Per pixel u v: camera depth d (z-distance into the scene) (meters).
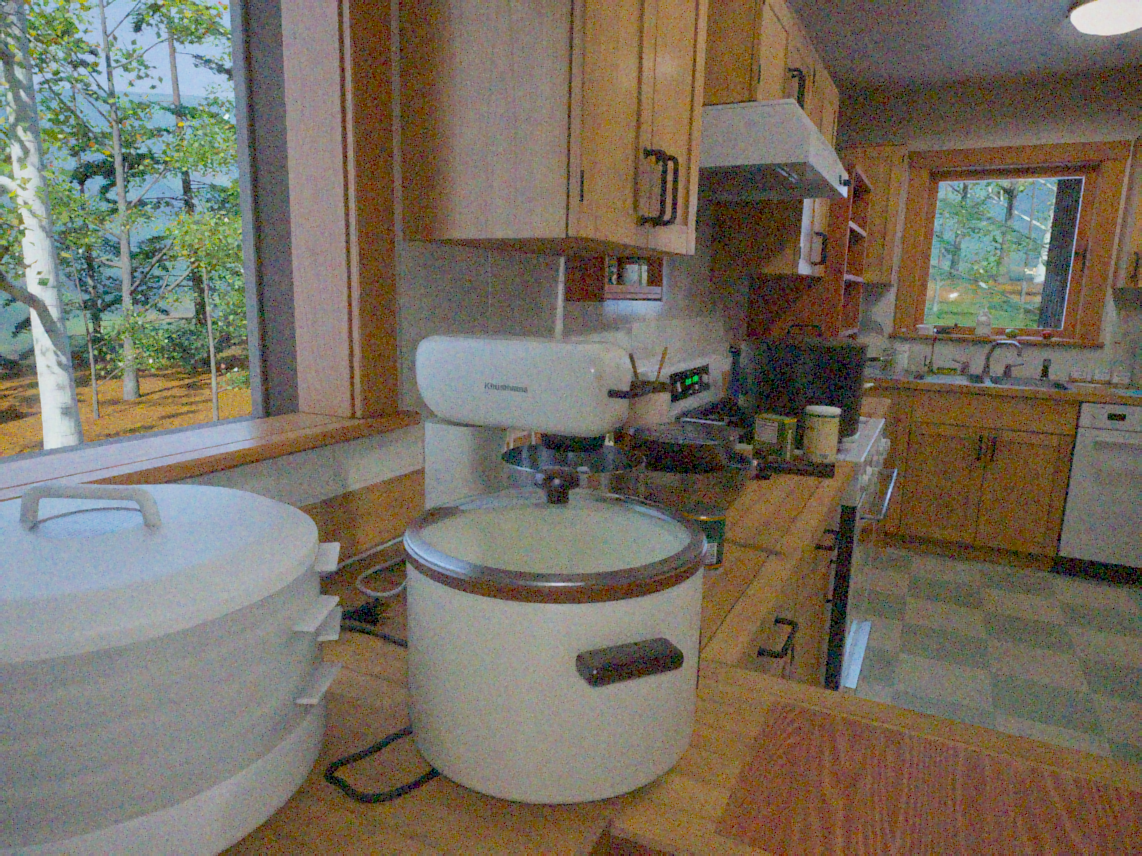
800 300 3.252
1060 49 3.392
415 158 1.191
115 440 1.075
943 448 3.826
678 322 2.520
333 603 0.611
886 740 0.719
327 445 1.072
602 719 0.585
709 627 0.954
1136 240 3.563
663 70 1.313
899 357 3.895
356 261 1.122
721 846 0.577
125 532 0.565
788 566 1.175
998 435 3.700
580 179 1.073
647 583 0.577
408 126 1.187
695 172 1.526
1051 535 3.666
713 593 1.063
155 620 0.472
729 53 1.910
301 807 0.609
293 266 1.171
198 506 0.642
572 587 0.559
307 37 1.089
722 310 2.992
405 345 1.258
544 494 0.682
